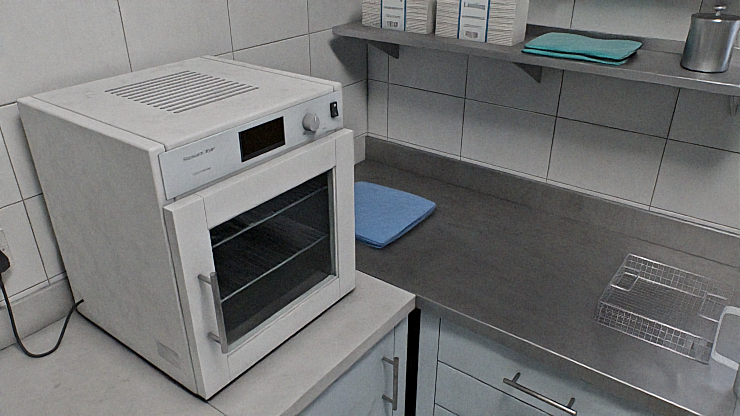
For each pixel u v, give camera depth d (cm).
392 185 196.6
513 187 183.2
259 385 114.8
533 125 173.2
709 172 148.8
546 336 127.8
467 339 139.7
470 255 157.3
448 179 197.4
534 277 148.0
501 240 164.3
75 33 119.5
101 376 117.0
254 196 103.8
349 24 177.6
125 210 99.2
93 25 122.0
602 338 127.1
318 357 121.9
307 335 128.1
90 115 100.9
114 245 107.3
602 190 167.8
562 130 168.3
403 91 197.2
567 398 128.0
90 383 115.3
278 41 165.7
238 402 110.9
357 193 186.6
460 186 195.5
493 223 173.1
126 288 111.3
